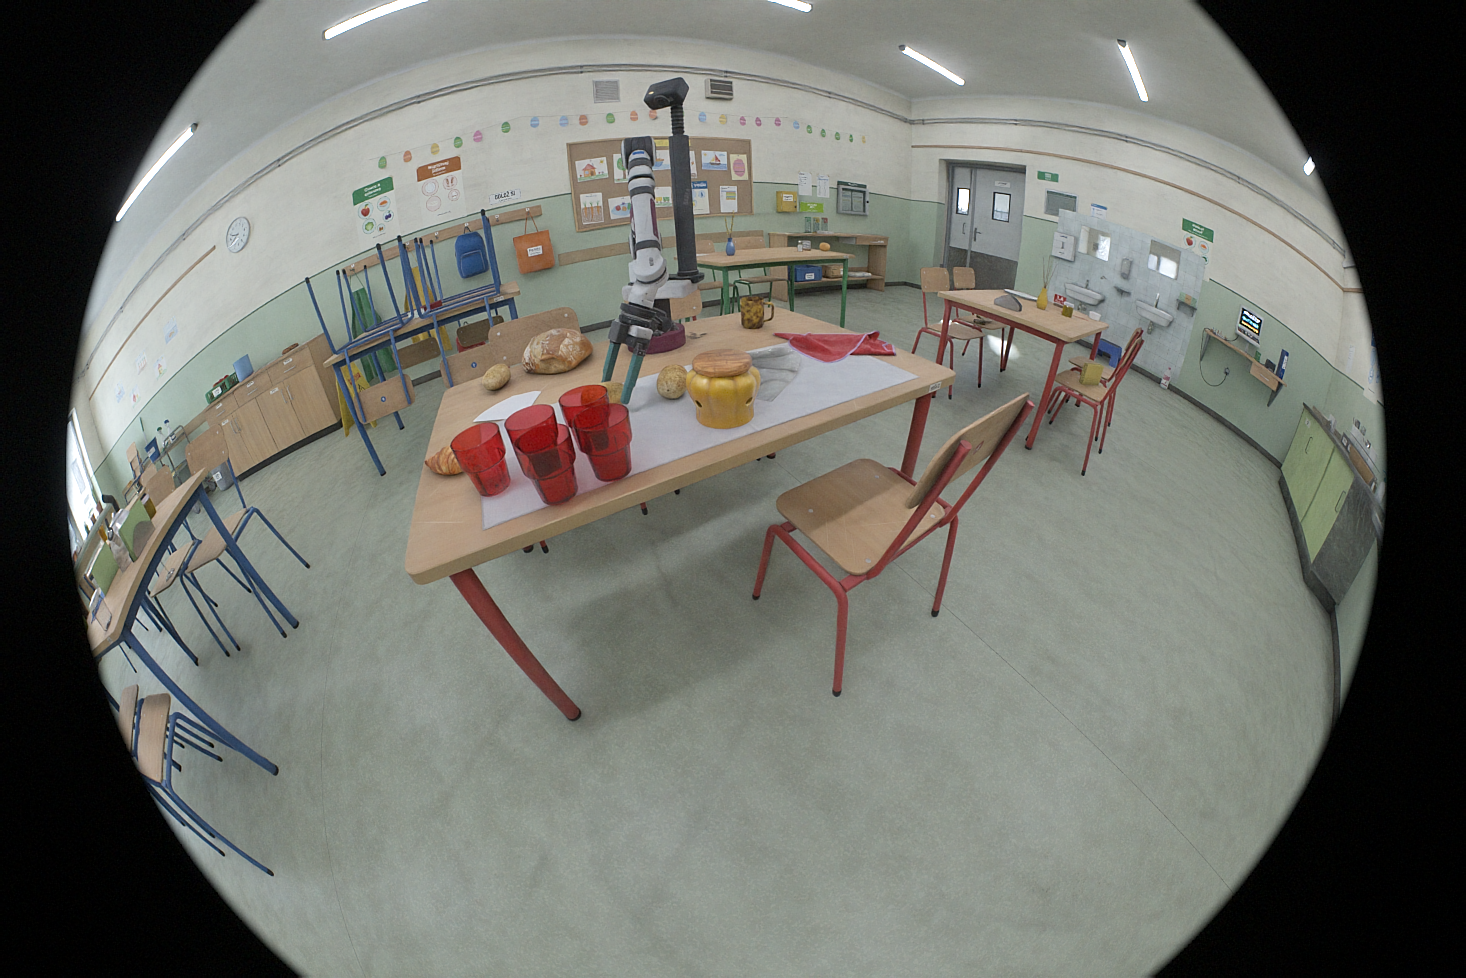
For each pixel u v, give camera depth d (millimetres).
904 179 4593
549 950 340
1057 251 3203
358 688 790
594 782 704
